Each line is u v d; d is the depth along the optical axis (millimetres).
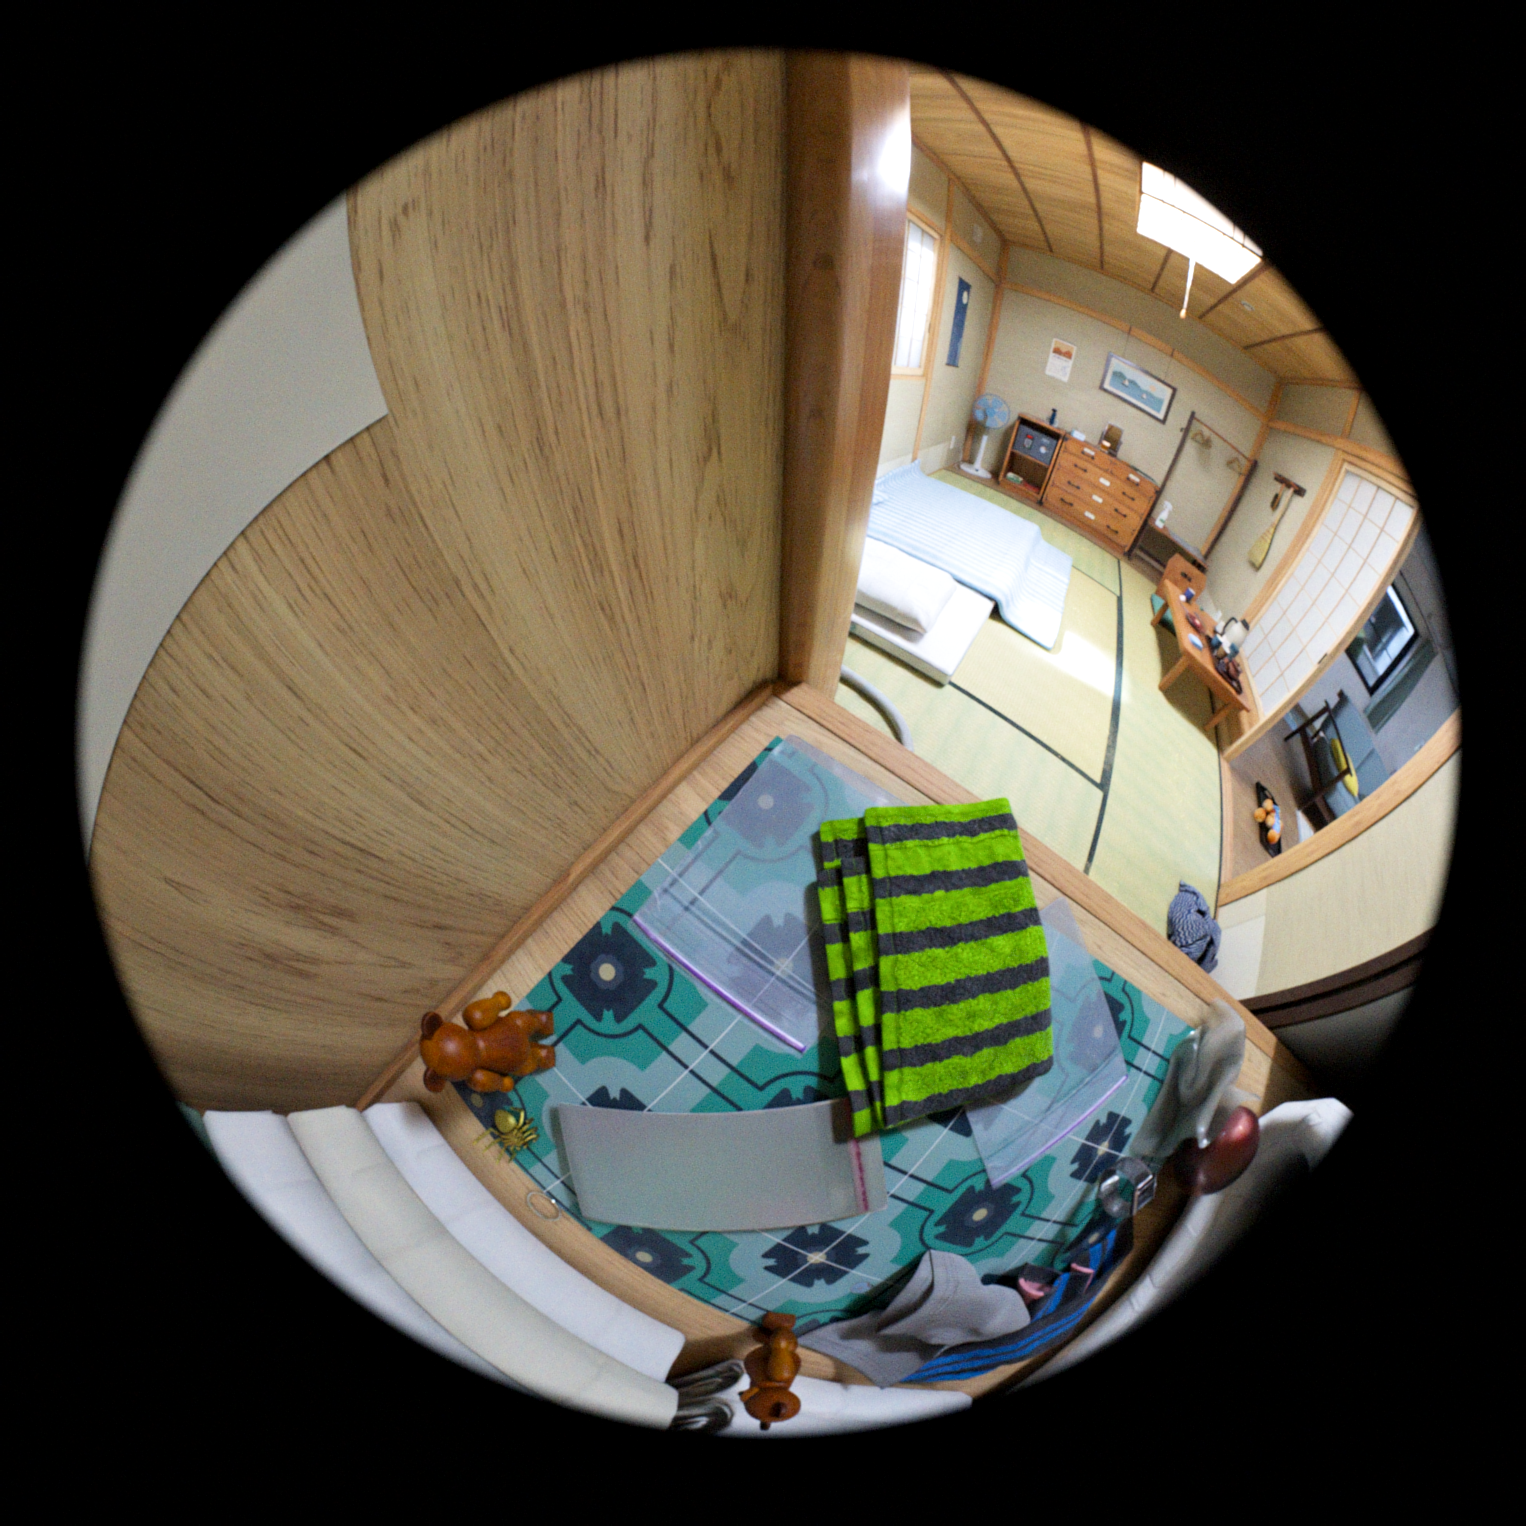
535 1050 180
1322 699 1103
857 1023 207
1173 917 817
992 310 1608
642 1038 206
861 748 326
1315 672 516
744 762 321
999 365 2050
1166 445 1480
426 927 157
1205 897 844
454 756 138
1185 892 838
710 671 272
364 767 99
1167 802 1085
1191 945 705
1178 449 1330
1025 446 2273
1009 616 1555
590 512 132
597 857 265
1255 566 1028
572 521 128
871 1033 199
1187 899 798
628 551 160
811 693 358
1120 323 958
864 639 1505
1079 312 1143
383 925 128
